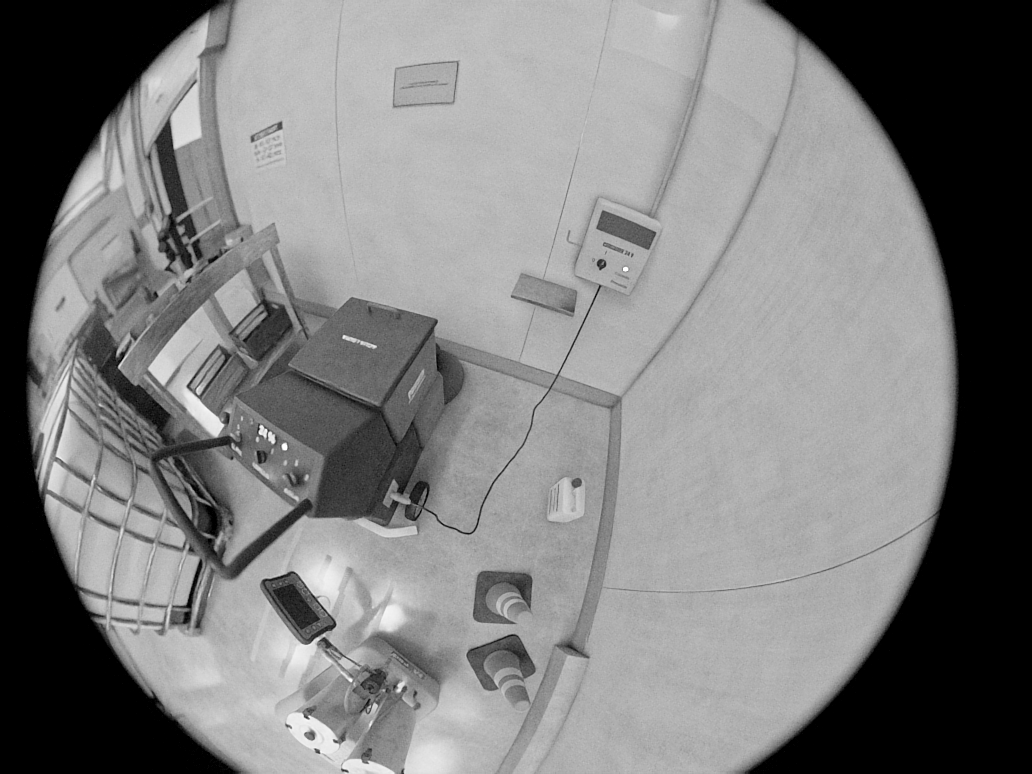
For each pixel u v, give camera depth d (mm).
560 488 1166
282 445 471
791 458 330
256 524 941
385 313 881
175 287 652
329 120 700
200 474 967
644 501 943
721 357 720
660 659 373
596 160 702
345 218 1166
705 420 736
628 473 1181
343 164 905
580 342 1397
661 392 1116
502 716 552
